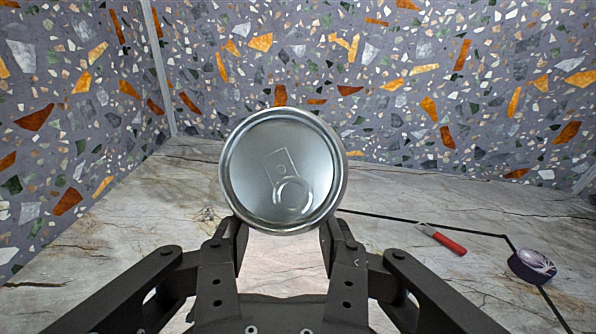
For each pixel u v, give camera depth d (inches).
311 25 29.60
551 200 34.76
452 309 3.03
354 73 31.96
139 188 30.55
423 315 3.32
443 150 36.17
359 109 34.55
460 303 3.13
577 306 22.39
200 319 2.57
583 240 29.02
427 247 26.51
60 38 21.79
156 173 33.12
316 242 25.96
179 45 33.21
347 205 30.85
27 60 19.62
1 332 17.62
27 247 21.63
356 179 35.34
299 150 4.37
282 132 4.39
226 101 36.84
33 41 19.83
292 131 4.39
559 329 20.64
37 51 20.21
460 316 2.94
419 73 30.84
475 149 35.37
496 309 21.61
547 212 32.61
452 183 36.29
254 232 26.41
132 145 32.41
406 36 28.82
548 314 21.60
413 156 37.44
